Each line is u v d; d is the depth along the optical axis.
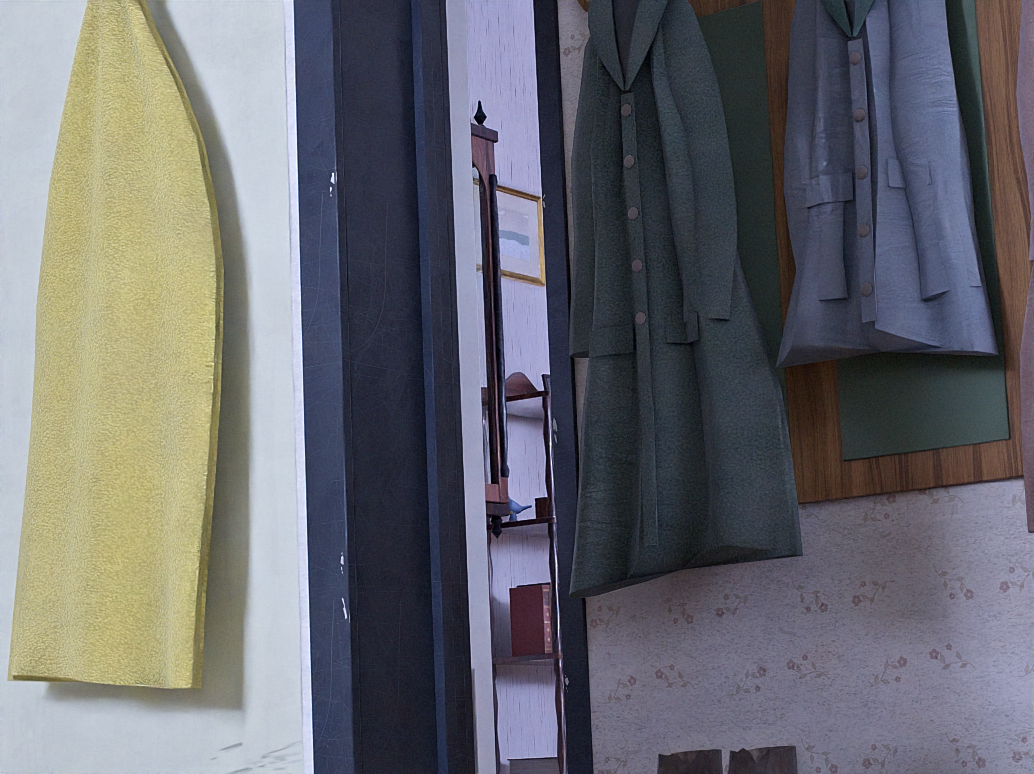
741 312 3.731
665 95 3.818
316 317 2.088
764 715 3.778
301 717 2.059
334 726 2.021
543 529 6.149
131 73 2.201
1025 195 3.567
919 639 3.618
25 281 2.364
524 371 6.459
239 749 2.103
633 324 3.847
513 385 6.335
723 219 3.736
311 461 2.073
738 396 3.686
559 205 4.147
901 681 3.630
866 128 3.575
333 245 2.085
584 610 4.021
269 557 2.105
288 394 2.113
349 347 2.075
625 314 3.854
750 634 3.812
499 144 6.512
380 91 2.161
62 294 2.222
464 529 2.173
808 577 3.755
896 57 3.583
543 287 6.589
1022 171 3.575
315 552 2.057
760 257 3.854
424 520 2.126
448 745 2.091
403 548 2.097
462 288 2.284
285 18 2.172
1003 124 3.604
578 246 3.915
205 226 2.126
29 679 2.198
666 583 3.927
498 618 6.208
